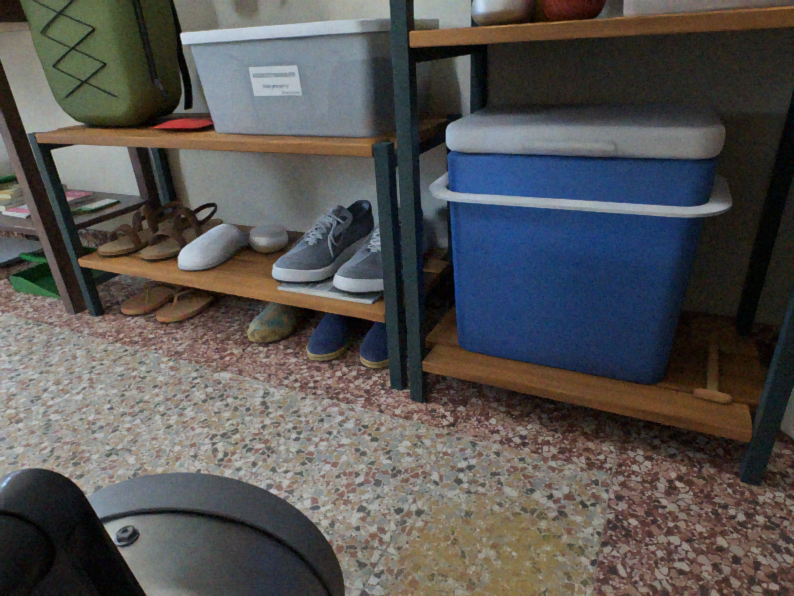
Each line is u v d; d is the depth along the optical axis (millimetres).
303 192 1324
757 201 913
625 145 683
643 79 911
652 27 580
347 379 1040
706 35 849
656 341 786
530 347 880
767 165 886
